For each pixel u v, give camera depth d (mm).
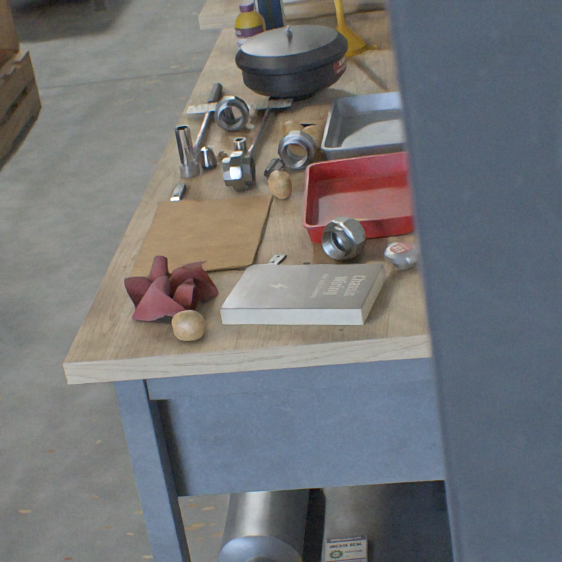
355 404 2432
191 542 3405
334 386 2368
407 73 674
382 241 2556
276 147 3022
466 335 718
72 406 4041
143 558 3378
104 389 4098
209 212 2767
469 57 657
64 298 4648
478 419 737
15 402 4108
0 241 5126
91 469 3745
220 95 3360
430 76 663
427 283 719
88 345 2380
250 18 3426
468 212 689
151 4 7548
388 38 3545
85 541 3471
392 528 3046
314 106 3203
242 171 2816
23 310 4616
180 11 7349
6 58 6104
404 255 2429
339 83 3311
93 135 5936
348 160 2798
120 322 2435
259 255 2581
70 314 4542
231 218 2729
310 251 2564
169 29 7099
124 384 2401
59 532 3519
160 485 2480
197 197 2853
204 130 3134
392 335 2259
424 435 2443
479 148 675
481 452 745
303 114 3169
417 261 2468
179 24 7148
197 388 2397
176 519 2525
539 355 718
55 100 6405
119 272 2606
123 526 3502
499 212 688
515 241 693
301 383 2371
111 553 3414
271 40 3207
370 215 2651
